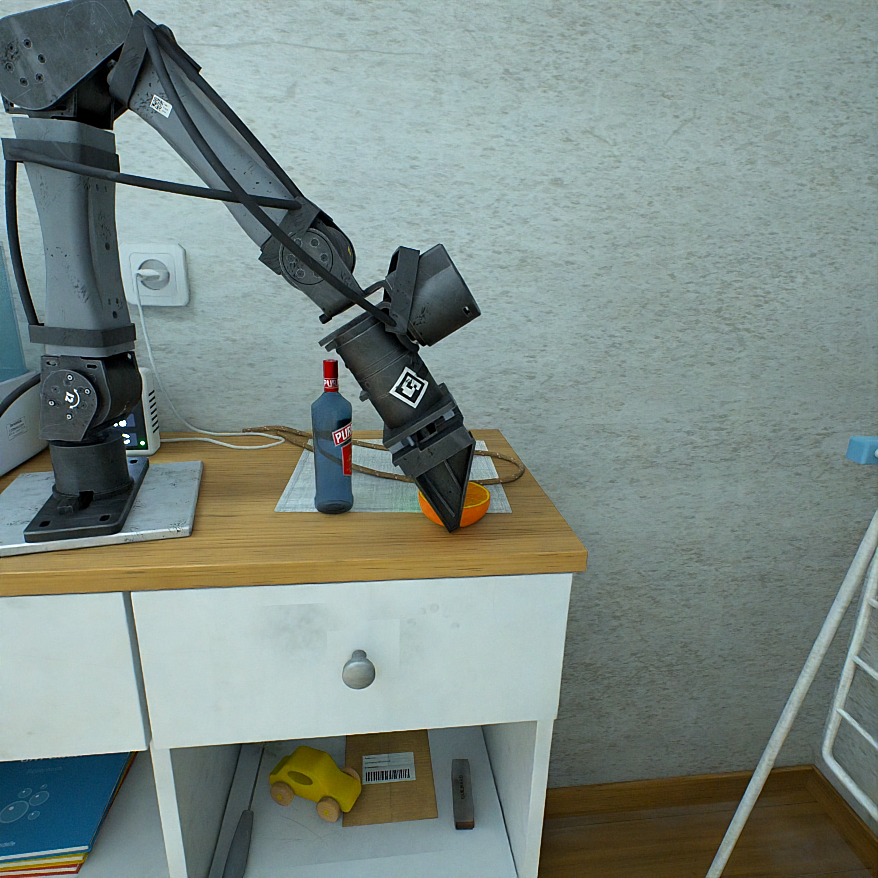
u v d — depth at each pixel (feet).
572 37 2.544
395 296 1.628
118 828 2.505
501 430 3.049
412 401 1.746
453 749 2.956
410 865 2.392
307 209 1.566
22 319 2.599
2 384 2.181
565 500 3.221
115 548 1.733
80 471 1.851
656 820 3.850
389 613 1.788
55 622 1.657
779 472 3.345
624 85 2.628
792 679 3.835
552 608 1.859
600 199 2.764
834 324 3.112
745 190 2.839
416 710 1.911
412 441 1.716
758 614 3.635
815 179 2.866
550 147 2.667
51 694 1.723
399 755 2.893
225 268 2.644
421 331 1.684
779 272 2.986
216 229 2.591
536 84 2.581
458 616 1.823
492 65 2.537
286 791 2.587
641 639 3.577
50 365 1.755
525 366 2.962
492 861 2.418
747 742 3.954
